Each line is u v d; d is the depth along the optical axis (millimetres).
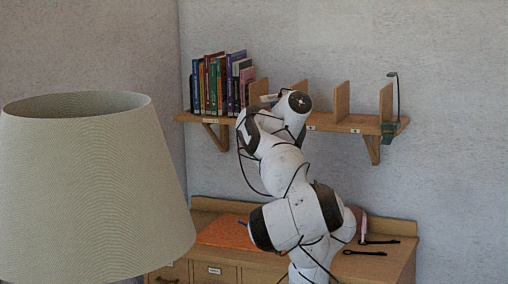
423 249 2537
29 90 1952
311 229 1575
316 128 2355
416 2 2339
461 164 2412
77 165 1165
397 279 2184
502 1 2238
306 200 1581
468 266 2489
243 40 2606
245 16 2580
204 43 2669
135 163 1211
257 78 2621
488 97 2325
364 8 2409
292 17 2513
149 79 2524
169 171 1292
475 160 2390
